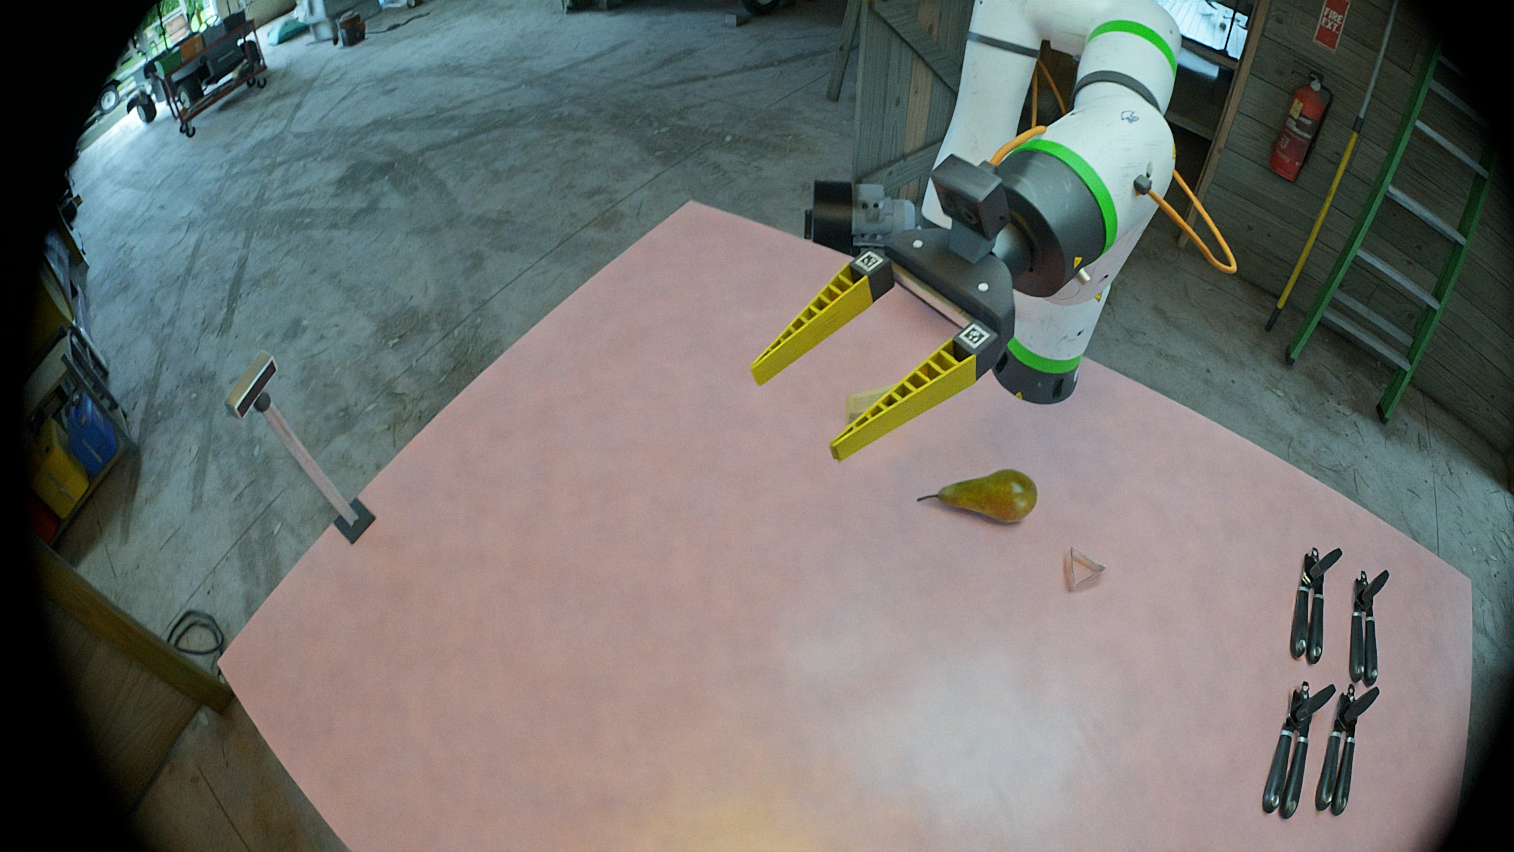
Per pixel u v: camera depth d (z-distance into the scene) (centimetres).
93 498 174.8
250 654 76.5
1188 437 103.5
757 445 102.0
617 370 111.2
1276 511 94.0
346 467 189.2
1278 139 196.6
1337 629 79.9
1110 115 44.0
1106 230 43.7
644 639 83.1
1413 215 177.0
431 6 560.7
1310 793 64.8
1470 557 163.1
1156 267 254.7
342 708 73.7
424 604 84.5
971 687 79.3
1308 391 214.0
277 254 268.4
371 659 78.7
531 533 92.1
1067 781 71.0
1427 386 213.7
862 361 112.6
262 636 78.6
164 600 153.0
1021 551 91.0
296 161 336.7
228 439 195.6
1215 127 309.3
